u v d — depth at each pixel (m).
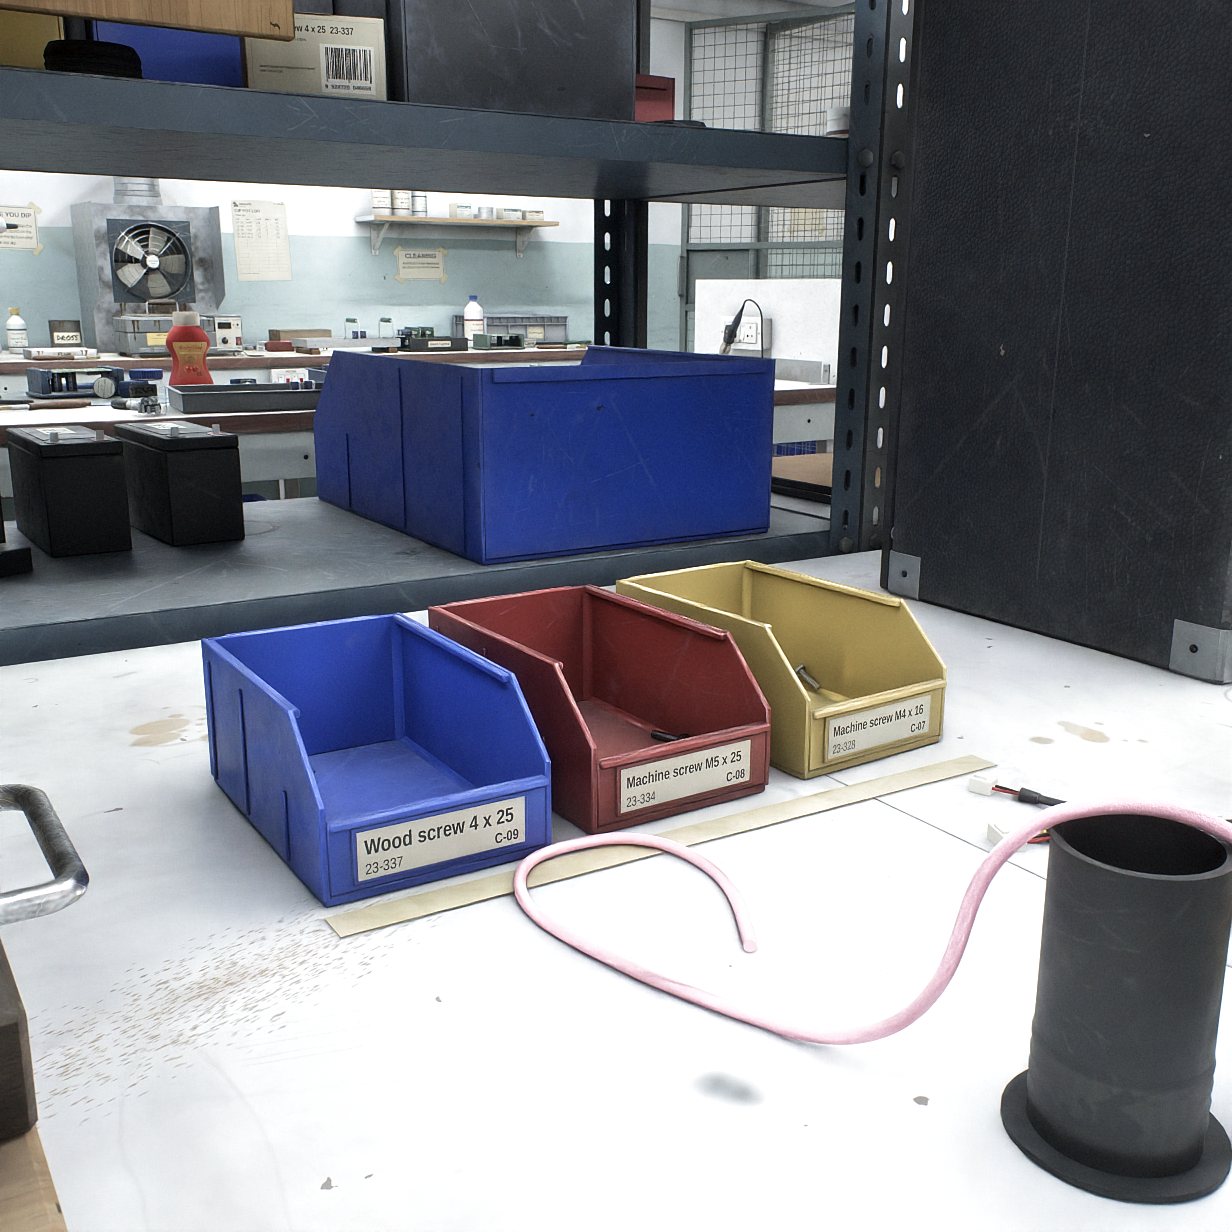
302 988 0.469
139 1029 0.443
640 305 1.585
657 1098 0.406
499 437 1.058
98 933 0.508
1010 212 0.920
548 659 0.610
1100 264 0.864
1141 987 0.354
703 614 0.711
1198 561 0.830
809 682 0.794
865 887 0.549
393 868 0.537
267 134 0.897
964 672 0.855
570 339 5.875
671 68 5.854
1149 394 0.845
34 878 0.555
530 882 0.549
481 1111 0.400
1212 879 0.348
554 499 1.098
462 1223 0.353
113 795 0.644
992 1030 0.445
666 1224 0.352
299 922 0.517
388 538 1.190
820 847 0.588
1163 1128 0.364
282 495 3.282
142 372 2.425
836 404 1.213
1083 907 0.359
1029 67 0.892
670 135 1.062
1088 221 0.868
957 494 0.995
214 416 2.468
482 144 0.980
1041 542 0.933
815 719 0.656
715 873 0.551
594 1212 0.357
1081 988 0.364
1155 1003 0.355
